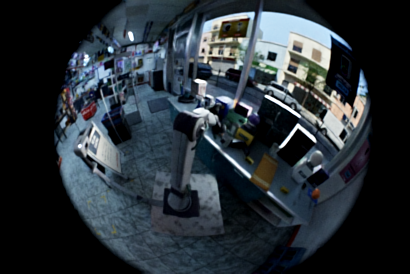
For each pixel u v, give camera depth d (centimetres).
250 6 61.6
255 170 62.2
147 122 164.3
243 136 79.5
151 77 309.2
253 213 72.0
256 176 57.8
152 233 36.3
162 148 126.0
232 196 89.8
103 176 19.6
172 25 137.9
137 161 97.6
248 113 91.2
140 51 275.2
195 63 175.6
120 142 108.2
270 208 53.9
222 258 25.7
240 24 59.1
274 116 71.4
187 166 25.5
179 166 22.8
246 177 61.6
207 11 82.3
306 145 51.9
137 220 40.8
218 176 95.7
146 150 115.7
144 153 110.9
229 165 72.7
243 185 67.4
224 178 87.2
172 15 93.9
